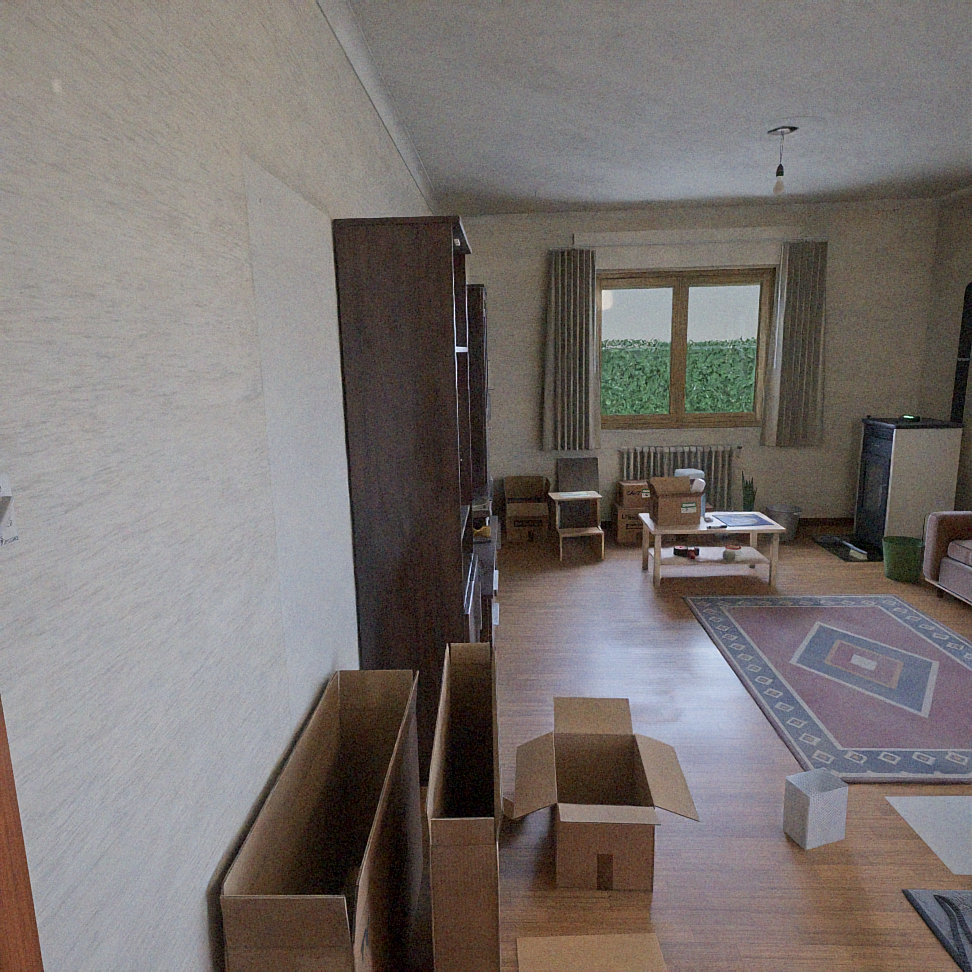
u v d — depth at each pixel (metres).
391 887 1.659
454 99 3.157
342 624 2.320
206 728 1.287
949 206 5.618
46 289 0.864
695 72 2.925
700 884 2.149
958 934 1.946
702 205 5.682
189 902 1.216
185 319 1.229
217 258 1.370
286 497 1.761
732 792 2.580
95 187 0.972
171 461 1.168
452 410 2.366
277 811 1.566
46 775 0.851
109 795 0.981
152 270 1.119
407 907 1.903
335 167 2.338
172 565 1.166
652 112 3.401
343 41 2.450
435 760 1.559
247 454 1.505
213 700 1.318
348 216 2.515
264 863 1.492
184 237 1.233
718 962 1.882
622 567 5.222
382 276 2.287
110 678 0.985
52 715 0.863
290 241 1.834
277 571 1.685
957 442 5.174
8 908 0.526
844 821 2.316
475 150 3.959
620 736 2.454
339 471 2.312
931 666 3.531
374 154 3.043
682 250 5.774
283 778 1.606
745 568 5.136
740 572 5.049
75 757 0.906
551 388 5.978
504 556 5.568
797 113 3.487
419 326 2.314
